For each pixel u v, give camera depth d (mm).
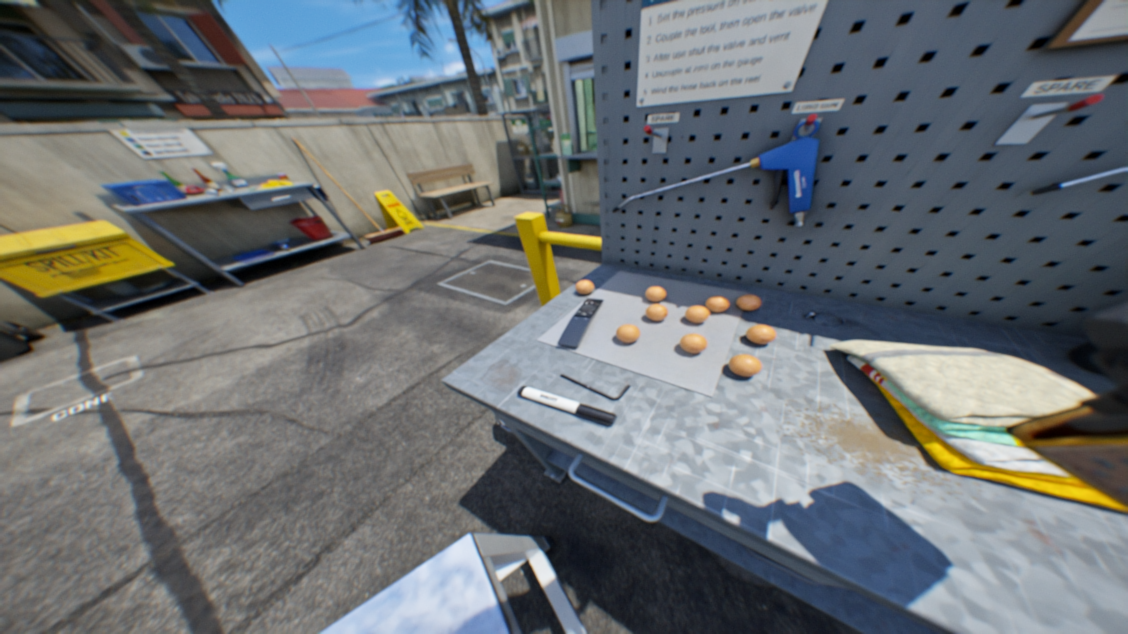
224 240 2697
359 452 1104
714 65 364
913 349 343
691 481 274
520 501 924
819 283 512
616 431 324
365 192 3479
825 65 325
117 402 1417
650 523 851
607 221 623
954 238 384
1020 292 394
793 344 426
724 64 360
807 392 352
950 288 428
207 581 799
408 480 1001
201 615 741
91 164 2046
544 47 2328
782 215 458
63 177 1984
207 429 1244
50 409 1404
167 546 879
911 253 418
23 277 1776
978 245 378
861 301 502
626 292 585
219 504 974
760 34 328
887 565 215
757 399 348
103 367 1664
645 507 668
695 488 269
